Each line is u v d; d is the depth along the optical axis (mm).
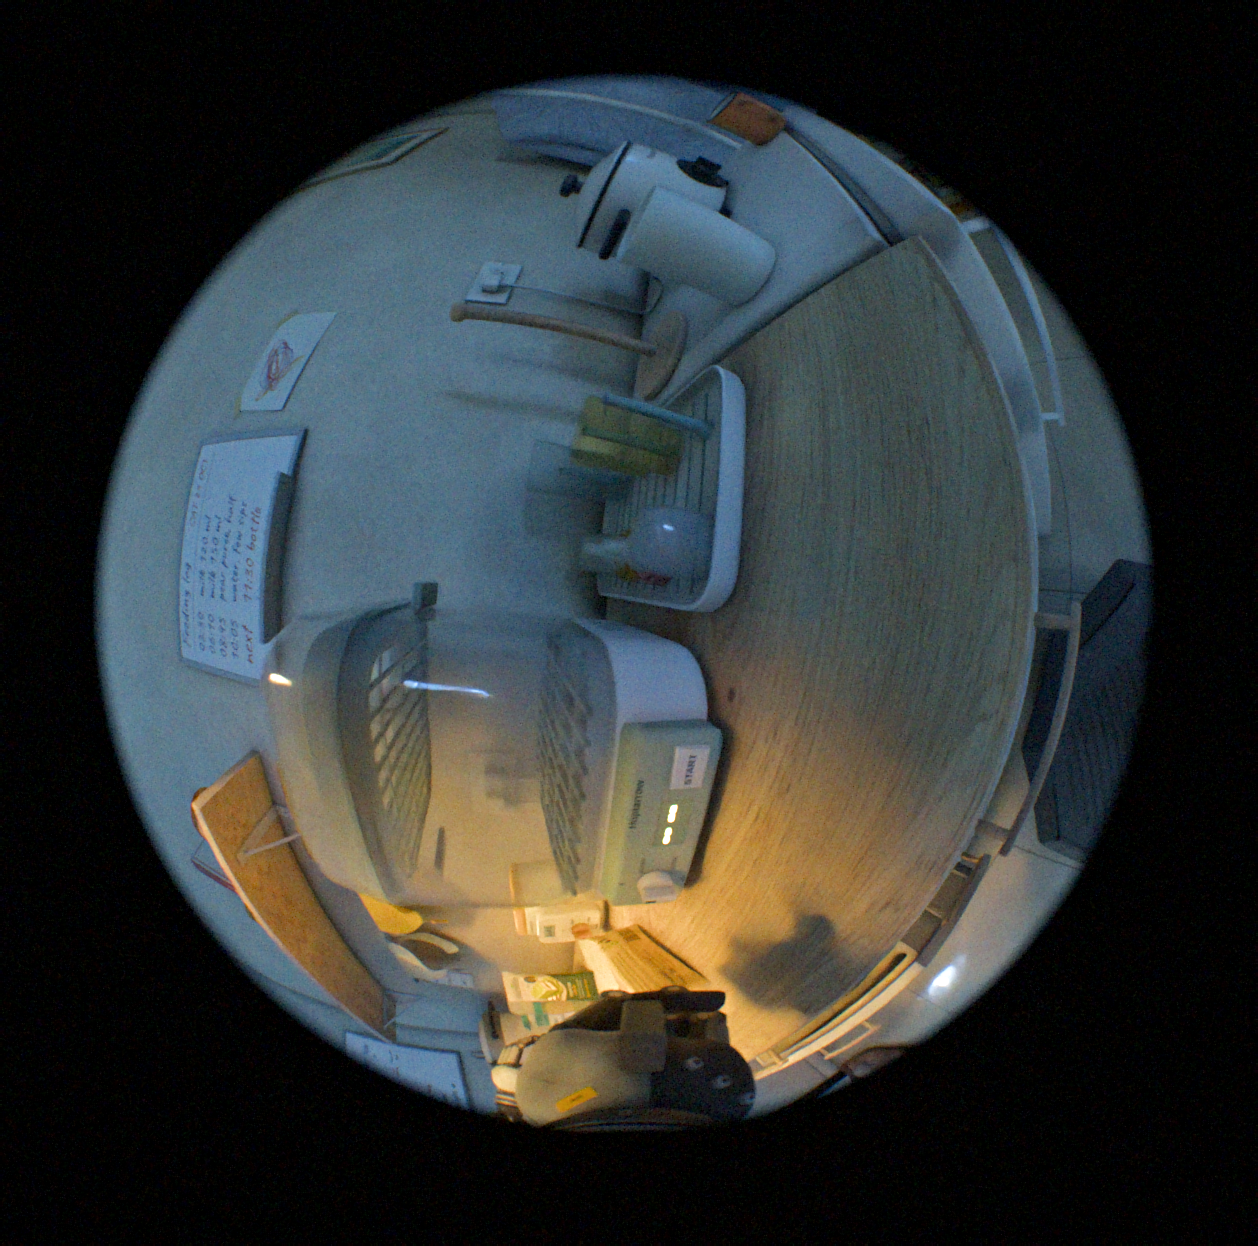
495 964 461
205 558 242
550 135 209
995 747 61
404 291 328
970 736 72
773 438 192
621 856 186
